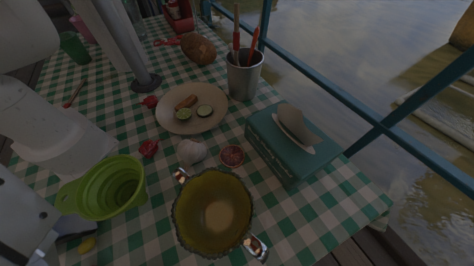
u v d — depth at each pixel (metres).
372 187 0.313
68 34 0.584
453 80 0.446
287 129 0.310
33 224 0.129
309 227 0.279
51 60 0.653
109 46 0.505
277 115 0.322
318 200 0.304
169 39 0.698
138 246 0.273
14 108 0.240
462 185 0.505
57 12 0.331
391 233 0.829
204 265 0.255
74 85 0.547
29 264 0.134
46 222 0.139
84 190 0.244
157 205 0.311
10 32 0.199
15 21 0.196
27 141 0.276
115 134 0.416
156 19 0.862
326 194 0.309
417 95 0.522
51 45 0.236
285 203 0.303
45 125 0.279
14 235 0.114
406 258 0.769
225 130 0.409
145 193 0.311
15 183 0.133
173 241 0.275
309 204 0.300
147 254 0.266
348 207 0.295
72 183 0.239
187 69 0.575
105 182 0.271
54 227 0.251
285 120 0.312
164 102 0.453
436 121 1.797
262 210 0.297
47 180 0.350
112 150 0.388
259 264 0.252
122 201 0.287
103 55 0.658
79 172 0.351
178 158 0.368
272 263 0.252
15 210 0.123
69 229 0.260
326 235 0.271
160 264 0.258
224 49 0.647
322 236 0.270
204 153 0.340
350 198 0.303
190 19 0.715
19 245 0.114
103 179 0.267
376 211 0.288
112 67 0.603
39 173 0.360
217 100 0.456
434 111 1.798
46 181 0.349
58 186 0.341
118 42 0.410
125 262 0.261
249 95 0.448
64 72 0.597
